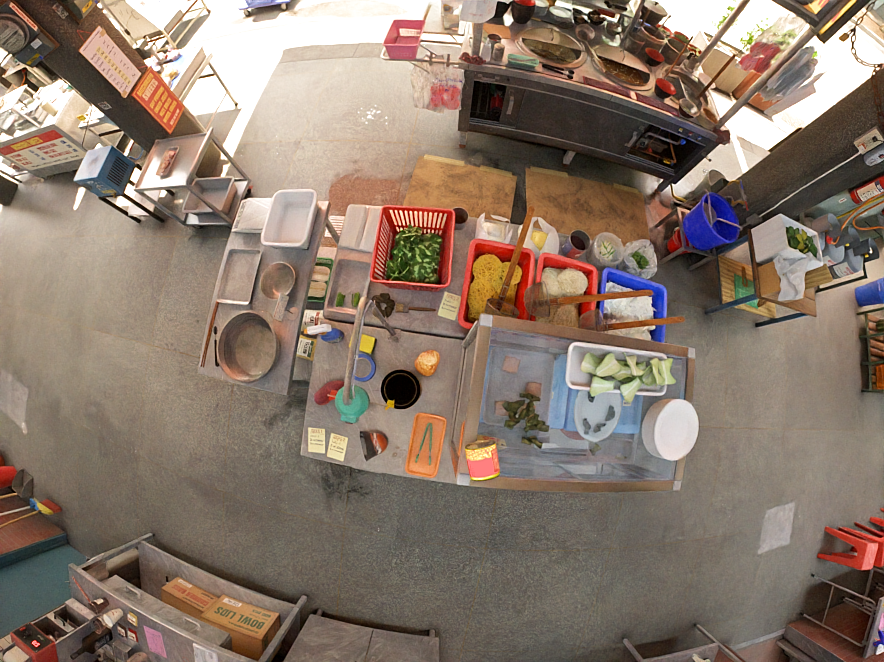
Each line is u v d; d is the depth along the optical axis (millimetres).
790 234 1331
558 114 1780
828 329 2099
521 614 1797
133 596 1147
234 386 2059
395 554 1887
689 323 2114
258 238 1436
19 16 527
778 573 1726
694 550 1829
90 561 1226
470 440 819
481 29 1310
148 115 1475
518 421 819
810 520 1794
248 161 2344
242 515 1915
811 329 2100
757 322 2114
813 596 1637
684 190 2300
